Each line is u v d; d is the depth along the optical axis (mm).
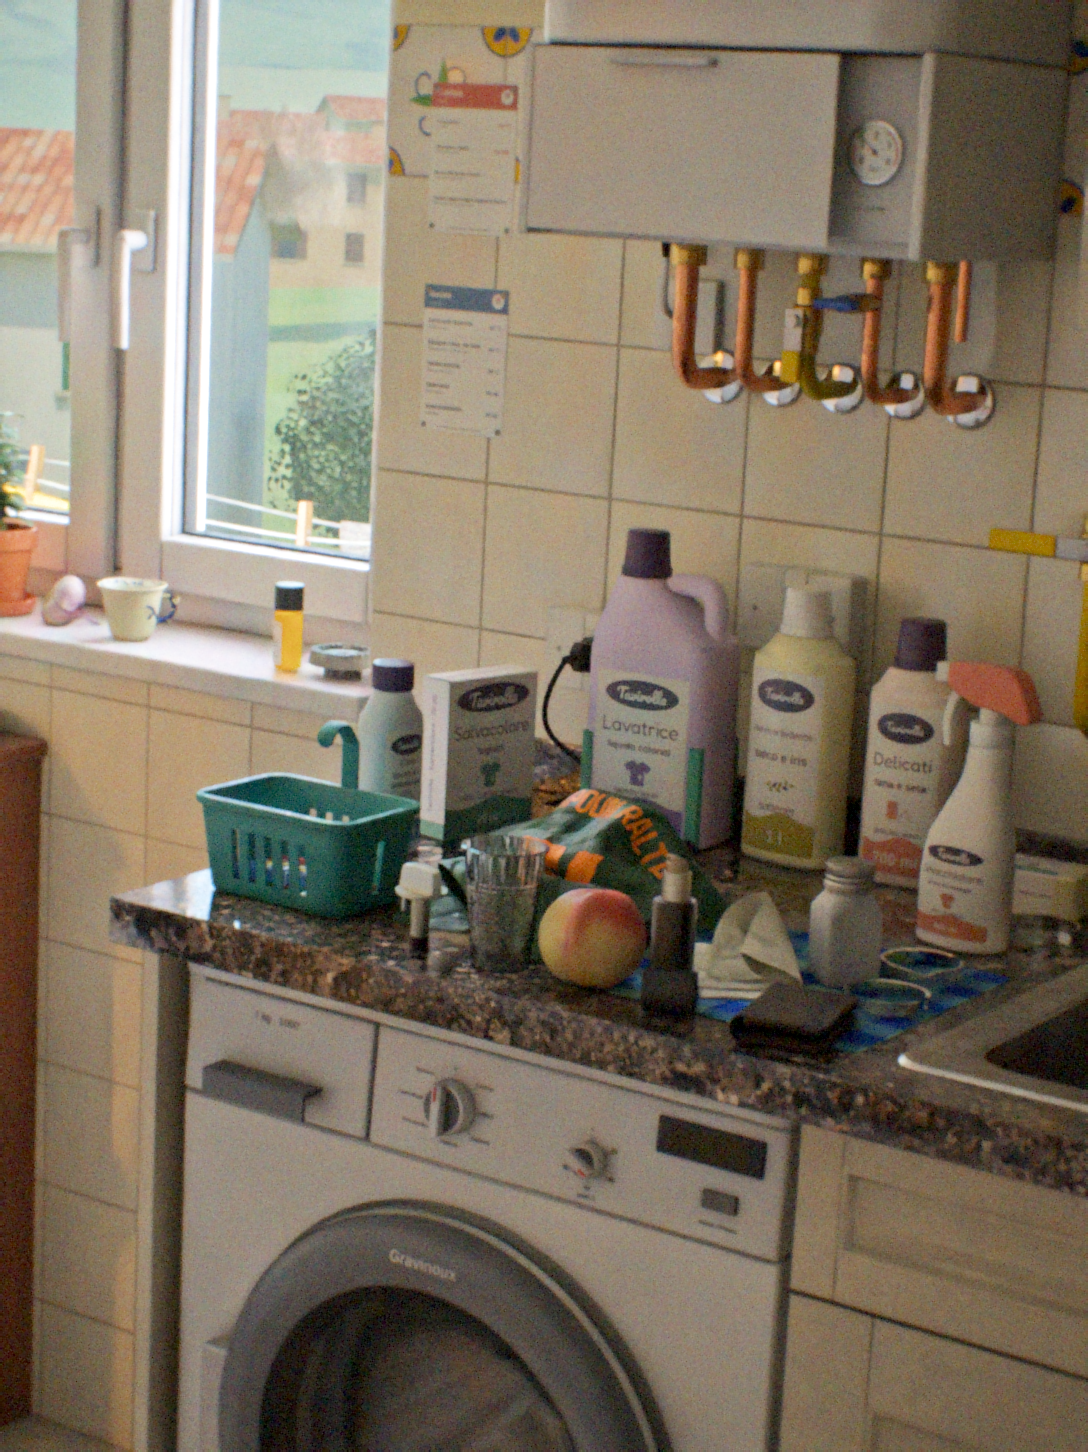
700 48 2446
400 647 2992
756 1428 2195
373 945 2310
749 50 2422
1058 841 2573
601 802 2457
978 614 2608
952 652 2628
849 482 2664
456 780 2666
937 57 2284
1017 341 2549
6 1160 3368
